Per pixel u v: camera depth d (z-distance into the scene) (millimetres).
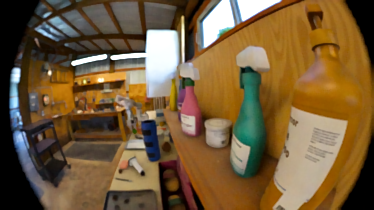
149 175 564
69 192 440
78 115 1934
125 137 2561
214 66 422
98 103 2496
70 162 1053
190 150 258
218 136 258
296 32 111
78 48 2039
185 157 228
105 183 1011
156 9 1220
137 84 3197
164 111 733
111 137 2383
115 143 2349
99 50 2557
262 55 121
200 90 579
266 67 119
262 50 122
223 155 227
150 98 3271
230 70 330
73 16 671
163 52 888
